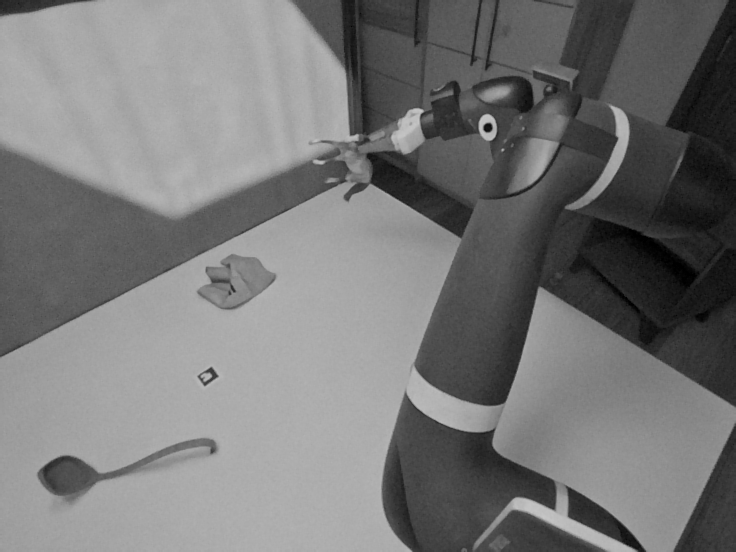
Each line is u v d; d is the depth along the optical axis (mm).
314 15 1087
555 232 2490
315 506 749
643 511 727
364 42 2627
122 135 925
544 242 364
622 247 2135
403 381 928
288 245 1268
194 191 1126
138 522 734
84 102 843
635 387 902
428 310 1073
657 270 2010
